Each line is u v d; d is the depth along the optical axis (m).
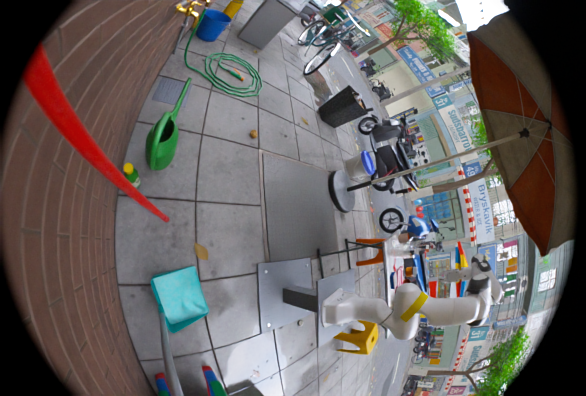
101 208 0.337
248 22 1.084
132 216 0.539
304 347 0.944
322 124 1.845
